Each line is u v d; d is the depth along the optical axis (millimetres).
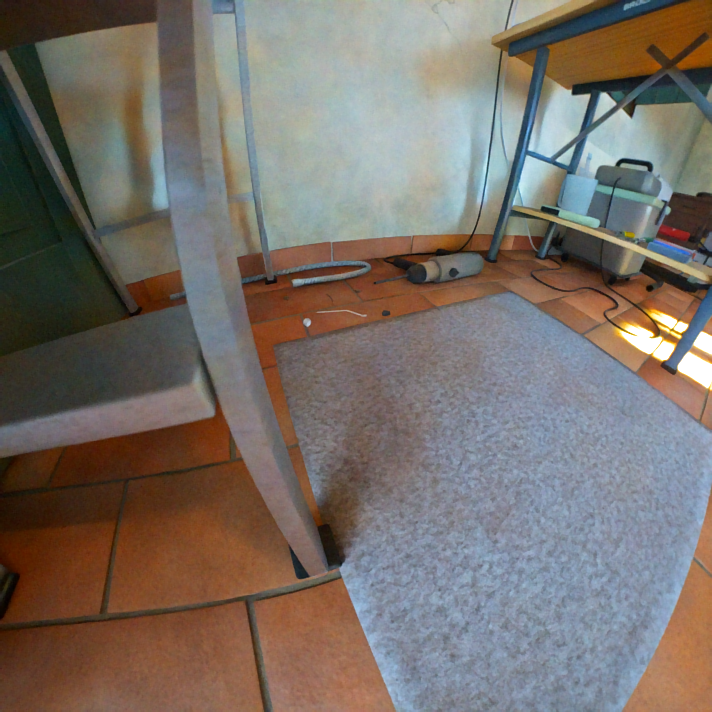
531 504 206
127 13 64
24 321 247
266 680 100
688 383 312
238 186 564
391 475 252
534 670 91
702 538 121
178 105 62
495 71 533
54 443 69
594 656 86
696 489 160
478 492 227
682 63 242
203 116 68
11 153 197
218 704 82
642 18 195
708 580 93
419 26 415
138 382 81
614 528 161
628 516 166
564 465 235
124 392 76
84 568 134
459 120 622
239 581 160
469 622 129
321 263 757
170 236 565
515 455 257
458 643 117
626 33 243
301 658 114
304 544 141
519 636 112
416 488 238
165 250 580
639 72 336
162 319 121
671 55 238
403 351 427
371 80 493
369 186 686
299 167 591
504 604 135
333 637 128
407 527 205
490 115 631
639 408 281
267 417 118
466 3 384
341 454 275
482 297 600
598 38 290
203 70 63
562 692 75
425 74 509
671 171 1206
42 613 93
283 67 416
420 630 129
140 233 524
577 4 231
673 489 171
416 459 267
